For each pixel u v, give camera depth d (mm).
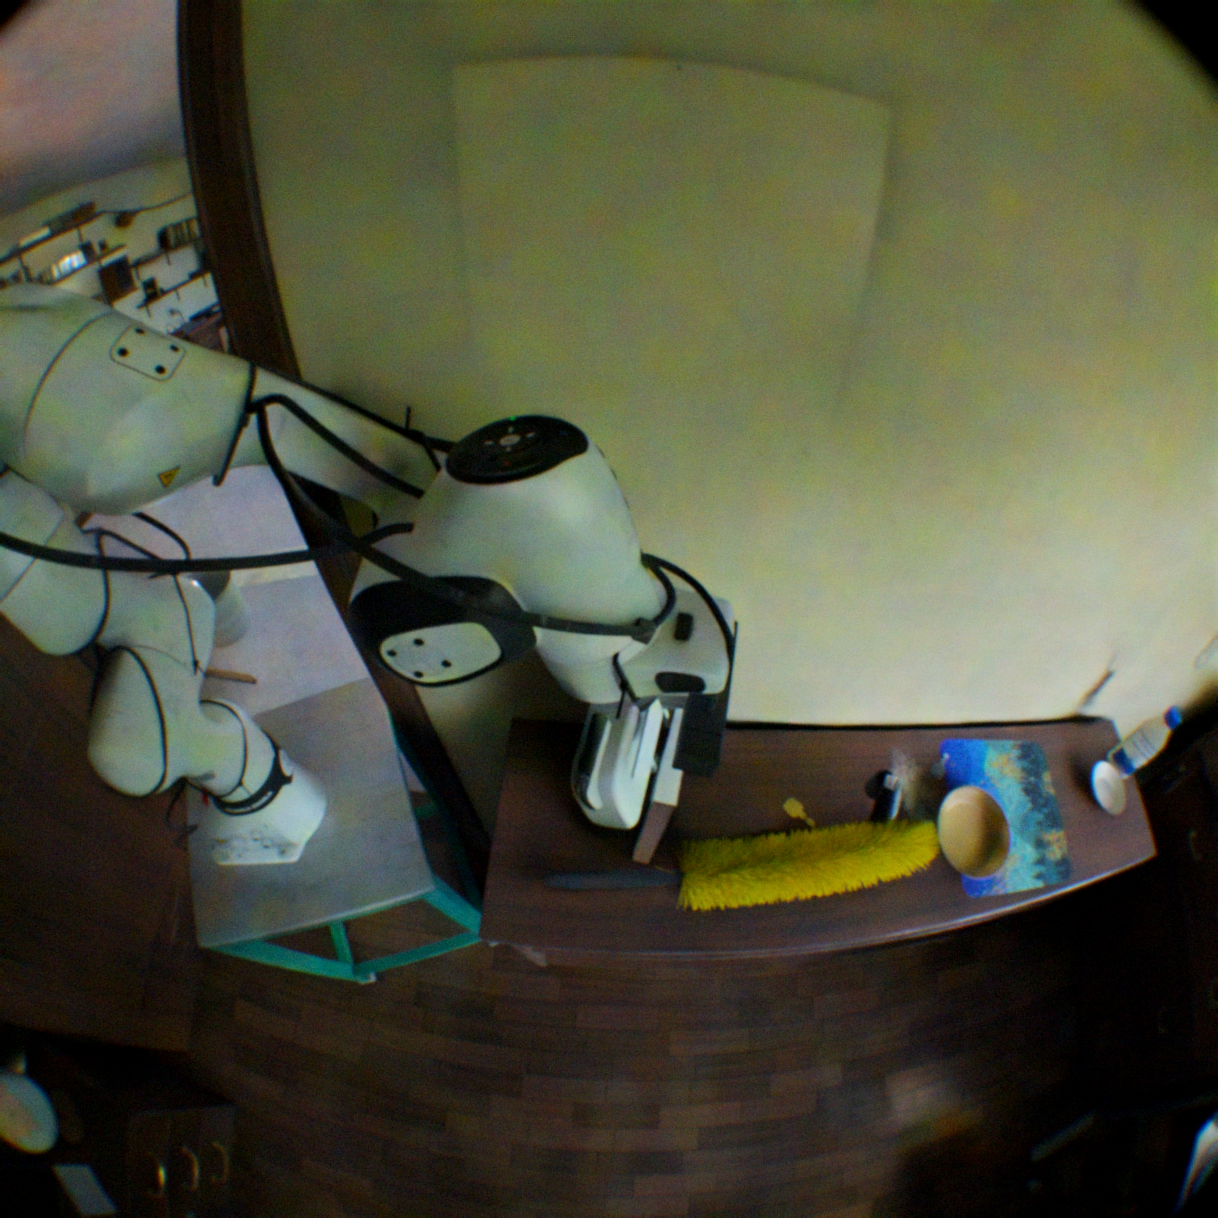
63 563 131
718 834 616
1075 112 102
